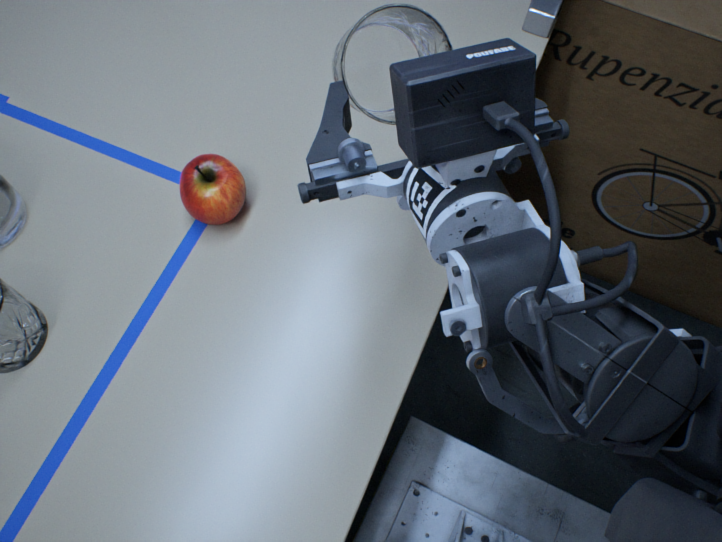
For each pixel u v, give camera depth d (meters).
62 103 0.731
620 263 1.402
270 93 0.746
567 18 0.906
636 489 0.246
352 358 0.620
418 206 0.355
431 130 0.300
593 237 1.359
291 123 0.730
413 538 0.812
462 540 0.808
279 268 0.656
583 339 0.304
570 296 0.297
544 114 0.397
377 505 0.836
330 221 0.680
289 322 0.633
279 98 0.744
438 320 1.444
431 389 1.379
